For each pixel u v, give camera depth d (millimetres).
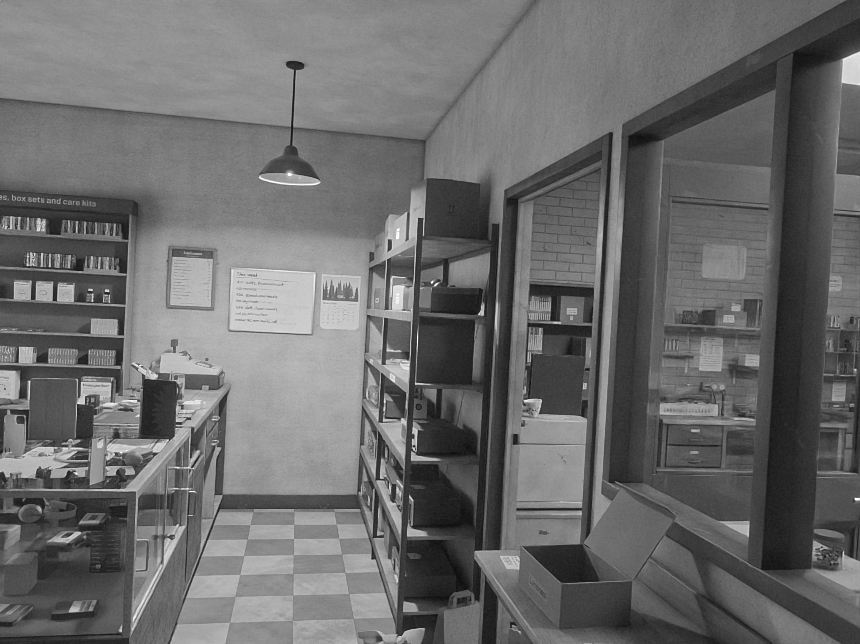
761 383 1369
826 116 1344
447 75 3869
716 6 1596
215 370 4701
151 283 5029
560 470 3431
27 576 2472
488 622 1894
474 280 3670
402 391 4958
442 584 3413
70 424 2870
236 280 5130
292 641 3197
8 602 2407
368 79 4007
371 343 5340
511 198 3127
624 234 1991
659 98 1834
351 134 5269
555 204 5592
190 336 5089
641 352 2011
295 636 3241
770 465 1341
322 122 5002
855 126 4424
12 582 2460
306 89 4254
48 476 4780
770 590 1314
